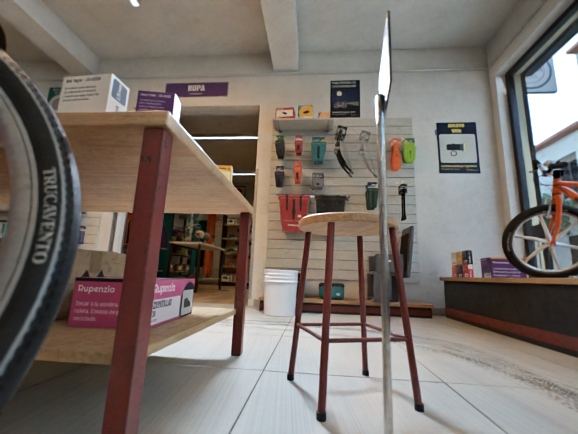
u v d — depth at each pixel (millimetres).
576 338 1334
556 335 1443
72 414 651
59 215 293
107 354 504
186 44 3471
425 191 3072
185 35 3339
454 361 1200
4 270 259
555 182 1766
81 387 800
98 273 940
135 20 3163
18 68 348
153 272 521
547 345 1501
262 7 2667
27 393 750
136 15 3101
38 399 718
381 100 470
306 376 956
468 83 3263
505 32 2990
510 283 1793
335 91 3383
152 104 671
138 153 674
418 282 2886
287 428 625
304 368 1037
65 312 824
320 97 3388
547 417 721
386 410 385
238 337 1173
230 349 1260
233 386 847
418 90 3299
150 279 512
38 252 271
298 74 3464
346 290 2948
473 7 2872
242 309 1193
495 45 3155
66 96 679
